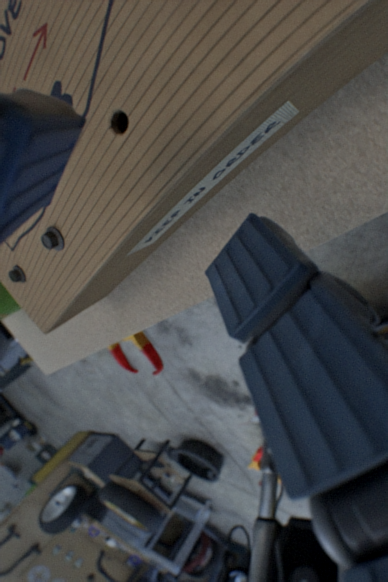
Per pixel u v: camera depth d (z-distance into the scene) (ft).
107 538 8.126
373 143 0.345
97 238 0.369
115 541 8.206
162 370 6.156
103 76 0.251
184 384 6.034
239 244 0.219
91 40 0.235
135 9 0.203
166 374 6.163
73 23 0.232
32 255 0.472
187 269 0.604
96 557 8.655
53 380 10.193
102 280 0.508
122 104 0.258
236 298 0.198
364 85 0.314
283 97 0.238
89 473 8.589
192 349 5.317
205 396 5.902
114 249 0.366
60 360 1.198
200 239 0.552
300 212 0.439
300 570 1.533
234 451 6.566
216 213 0.509
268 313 0.178
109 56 0.237
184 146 0.253
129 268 0.604
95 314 0.863
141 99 0.247
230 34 0.187
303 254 0.175
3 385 9.657
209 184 0.381
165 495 10.172
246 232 0.217
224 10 0.178
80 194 0.345
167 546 9.794
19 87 0.304
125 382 7.294
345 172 0.380
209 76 0.211
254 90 0.203
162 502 6.864
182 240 0.573
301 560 1.921
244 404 5.436
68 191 0.352
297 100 0.272
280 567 1.699
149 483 9.912
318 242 0.449
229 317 0.192
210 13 0.183
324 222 0.429
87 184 0.331
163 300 0.686
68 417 11.893
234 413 5.741
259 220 0.213
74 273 0.435
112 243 0.360
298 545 2.077
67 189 0.351
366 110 0.328
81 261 0.411
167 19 0.198
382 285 3.163
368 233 2.971
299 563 1.910
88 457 9.092
